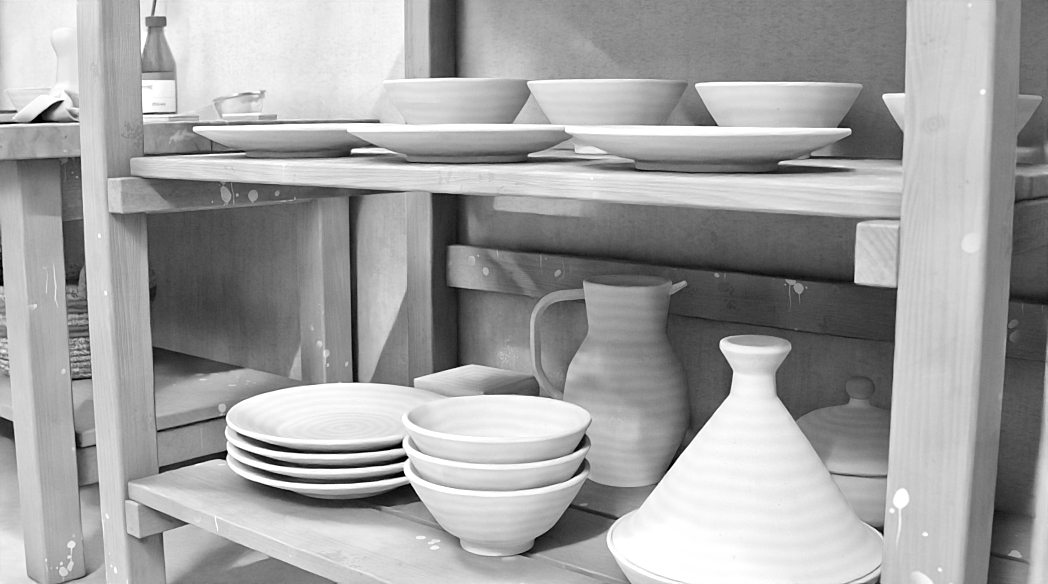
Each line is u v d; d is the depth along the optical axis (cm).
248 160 98.1
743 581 74.5
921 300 58.1
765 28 114.1
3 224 122.3
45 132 116.6
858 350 111.5
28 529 126.7
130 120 108.9
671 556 77.7
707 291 118.9
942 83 56.1
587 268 128.6
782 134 70.7
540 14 132.2
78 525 127.9
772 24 113.5
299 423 113.6
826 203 63.9
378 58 150.2
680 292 121.0
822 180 66.4
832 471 93.8
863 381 97.8
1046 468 22.2
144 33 184.9
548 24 131.6
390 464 109.2
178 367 162.3
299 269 154.0
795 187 65.0
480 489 89.0
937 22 55.9
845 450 94.2
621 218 128.1
